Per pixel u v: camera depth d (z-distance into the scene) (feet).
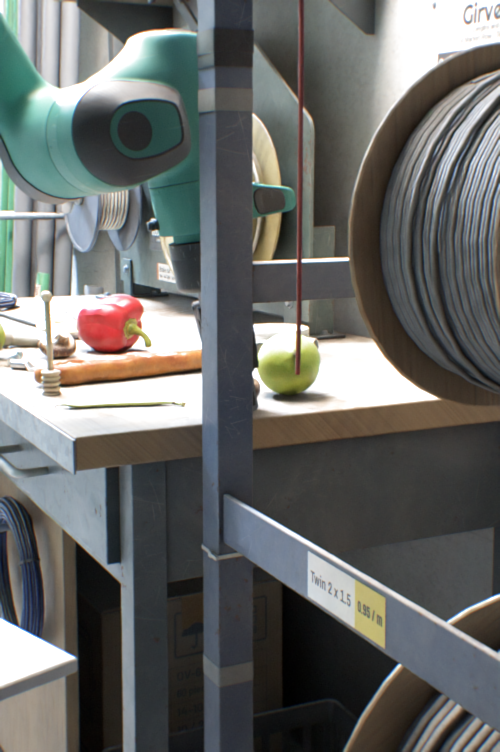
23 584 4.592
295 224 5.043
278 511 3.625
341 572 2.599
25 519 4.699
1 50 3.236
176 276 3.416
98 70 8.319
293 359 3.666
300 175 2.532
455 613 4.799
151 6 6.924
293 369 3.669
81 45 8.613
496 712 2.123
